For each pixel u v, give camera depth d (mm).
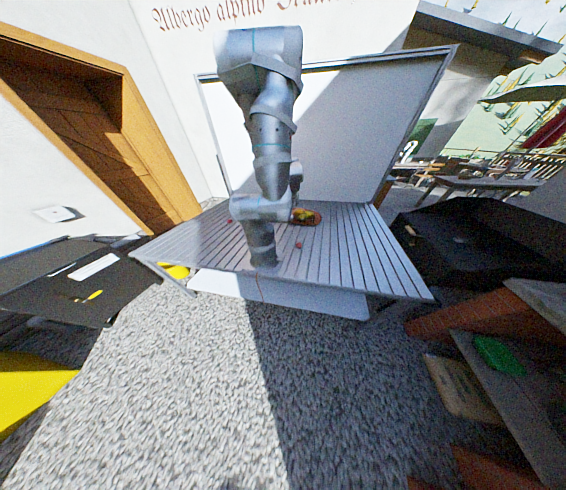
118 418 807
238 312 1301
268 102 316
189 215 2680
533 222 788
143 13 1337
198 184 2430
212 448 724
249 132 460
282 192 438
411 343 1085
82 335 1161
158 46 1473
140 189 2064
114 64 1284
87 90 1467
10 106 919
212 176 2474
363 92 930
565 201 893
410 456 698
